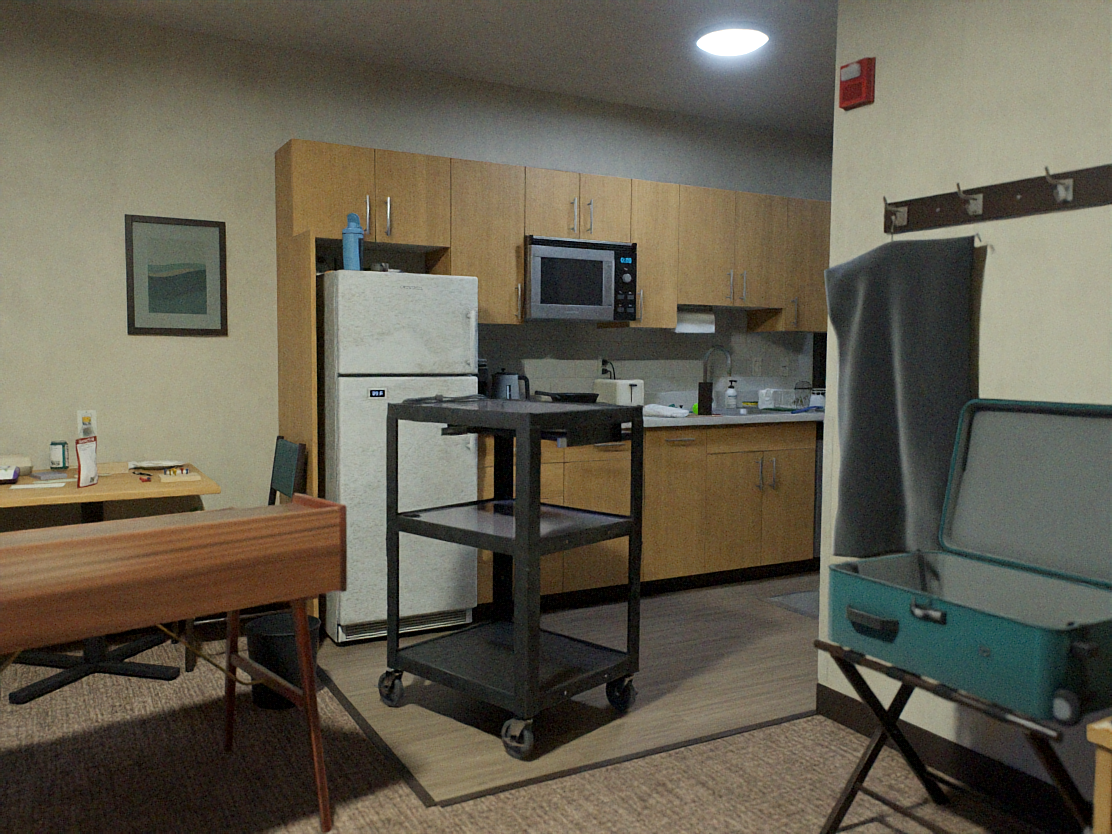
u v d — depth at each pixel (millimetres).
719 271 5036
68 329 3834
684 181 5291
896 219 2770
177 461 3938
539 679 2940
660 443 4584
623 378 5163
